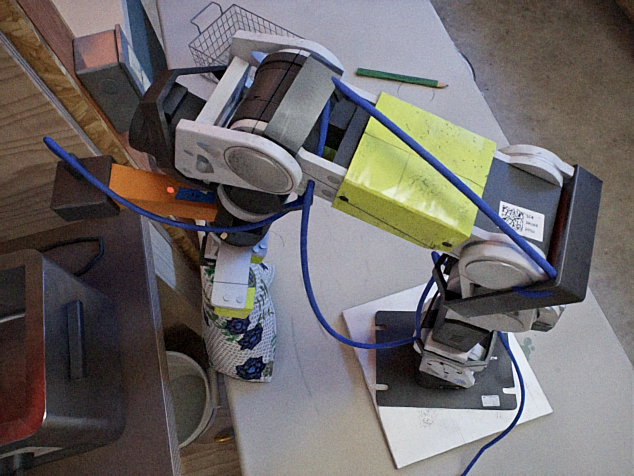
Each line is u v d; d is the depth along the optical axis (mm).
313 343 673
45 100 471
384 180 258
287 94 250
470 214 261
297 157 259
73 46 514
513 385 614
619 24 1887
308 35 931
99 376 498
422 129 274
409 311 663
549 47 1856
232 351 596
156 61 1031
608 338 653
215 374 1096
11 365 509
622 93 1742
